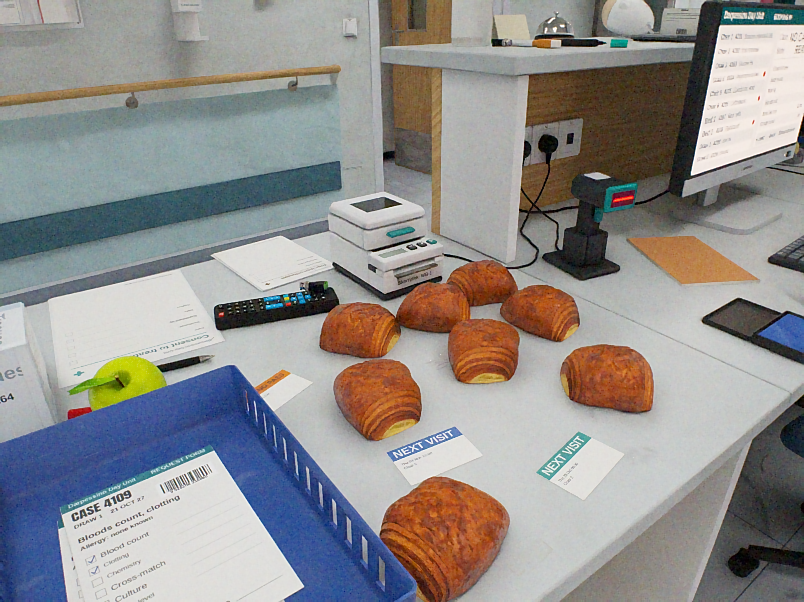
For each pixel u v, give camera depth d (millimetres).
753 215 1207
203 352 770
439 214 1142
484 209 1027
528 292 811
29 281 2530
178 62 2565
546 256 1024
